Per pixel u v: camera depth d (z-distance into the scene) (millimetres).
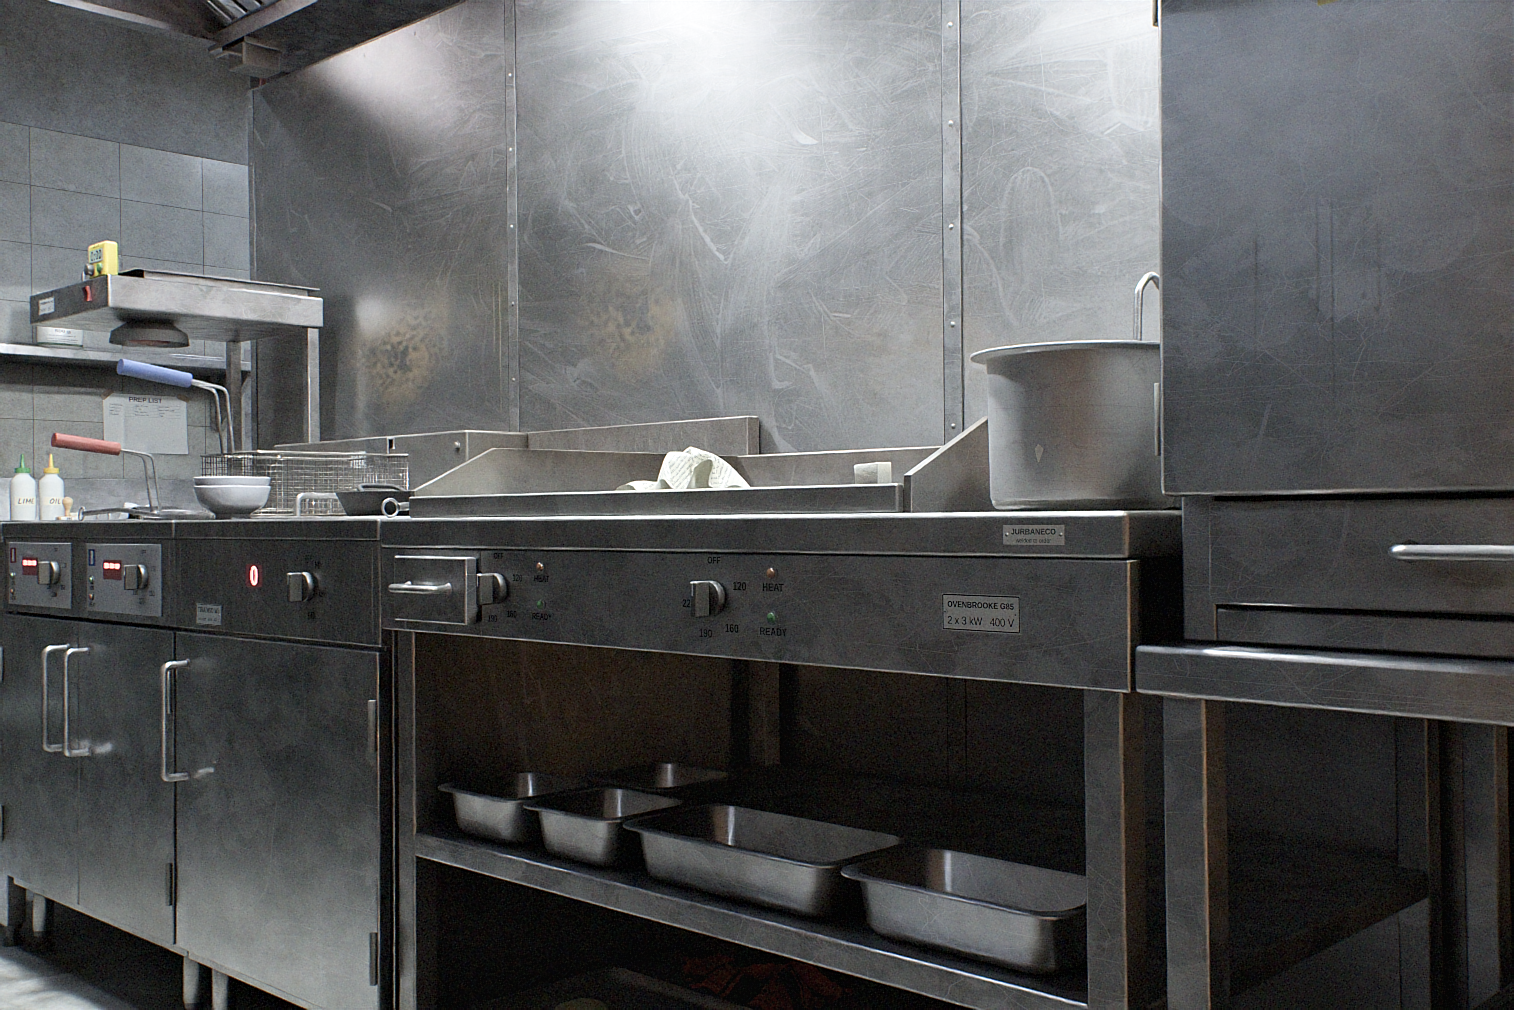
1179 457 1185
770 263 2522
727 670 2477
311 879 2122
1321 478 1106
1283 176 1126
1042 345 1309
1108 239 2069
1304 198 1115
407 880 1978
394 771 2014
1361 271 1086
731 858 1585
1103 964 1244
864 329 2377
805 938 1482
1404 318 1065
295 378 3645
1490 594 1047
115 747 2580
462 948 2092
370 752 1994
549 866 1772
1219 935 1192
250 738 2247
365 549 2024
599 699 2275
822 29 2438
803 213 2469
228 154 5581
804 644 1459
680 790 1939
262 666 2220
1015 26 2176
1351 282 1091
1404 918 1738
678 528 1583
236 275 5597
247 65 3702
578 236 2881
